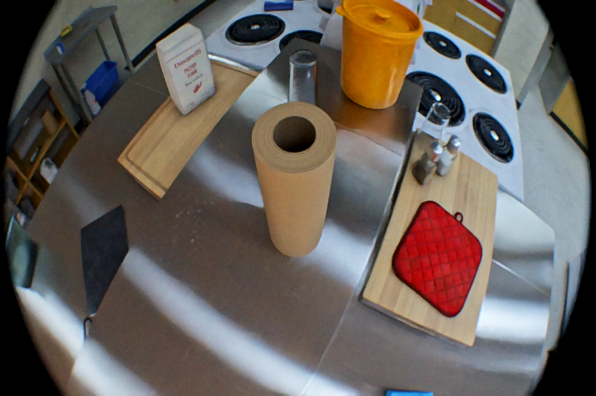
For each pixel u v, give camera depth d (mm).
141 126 741
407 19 455
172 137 657
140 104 789
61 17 1240
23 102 1206
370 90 507
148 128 677
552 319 1154
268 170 247
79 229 582
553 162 1836
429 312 458
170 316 364
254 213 444
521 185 636
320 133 260
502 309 478
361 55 452
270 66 614
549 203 1618
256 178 473
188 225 434
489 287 508
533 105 2232
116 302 366
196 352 342
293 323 366
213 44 923
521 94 1996
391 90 505
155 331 351
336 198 455
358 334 487
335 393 434
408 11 445
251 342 352
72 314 471
